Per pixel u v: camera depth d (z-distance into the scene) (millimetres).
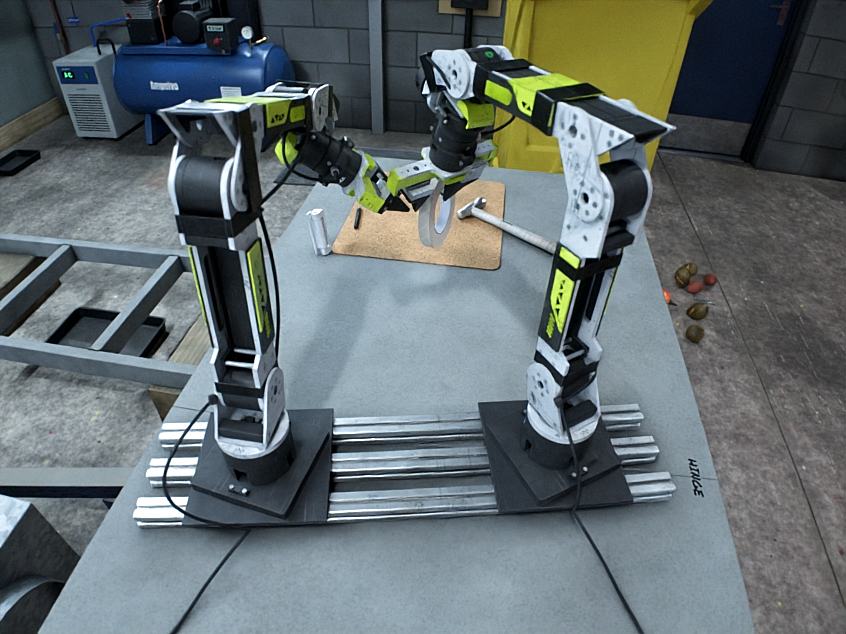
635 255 1215
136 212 2853
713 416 1858
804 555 1454
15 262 2144
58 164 3327
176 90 3206
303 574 653
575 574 659
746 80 3287
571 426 682
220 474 701
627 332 1012
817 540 1488
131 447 1706
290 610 619
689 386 908
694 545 687
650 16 2220
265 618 610
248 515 673
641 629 602
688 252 2670
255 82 3119
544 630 607
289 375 910
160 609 611
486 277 1135
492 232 1267
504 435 762
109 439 1726
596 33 2289
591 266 558
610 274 586
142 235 2677
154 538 680
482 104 668
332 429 786
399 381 906
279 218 2819
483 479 765
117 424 1774
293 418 795
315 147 748
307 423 770
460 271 1149
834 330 2231
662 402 880
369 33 3285
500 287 1110
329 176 778
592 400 694
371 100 3568
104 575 638
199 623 602
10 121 3545
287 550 676
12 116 3555
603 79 2422
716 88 3356
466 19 3148
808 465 1695
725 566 664
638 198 501
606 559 674
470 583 650
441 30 3275
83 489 1322
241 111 481
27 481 1313
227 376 640
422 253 1193
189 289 2346
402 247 1209
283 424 684
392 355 952
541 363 668
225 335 633
